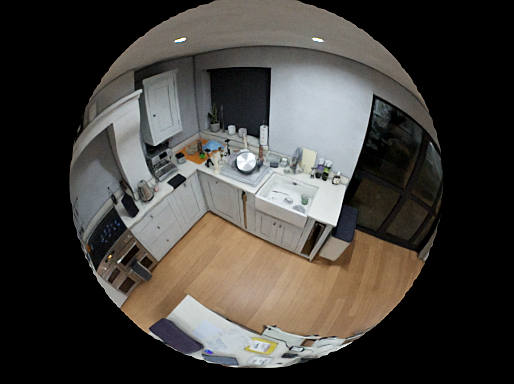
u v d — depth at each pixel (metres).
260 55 1.486
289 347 0.625
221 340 0.681
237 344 0.663
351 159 1.699
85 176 1.022
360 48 0.449
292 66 1.421
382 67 0.634
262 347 0.621
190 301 0.925
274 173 2.094
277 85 1.650
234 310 1.578
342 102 1.397
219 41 0.929
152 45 0.402
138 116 1.162
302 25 0.392
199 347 0.523
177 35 0.418
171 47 0.685
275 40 0.958
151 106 1.422
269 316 1.518
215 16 0.278
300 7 0.166
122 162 1.338
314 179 1.971
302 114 1.722
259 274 1.988
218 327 0.781
